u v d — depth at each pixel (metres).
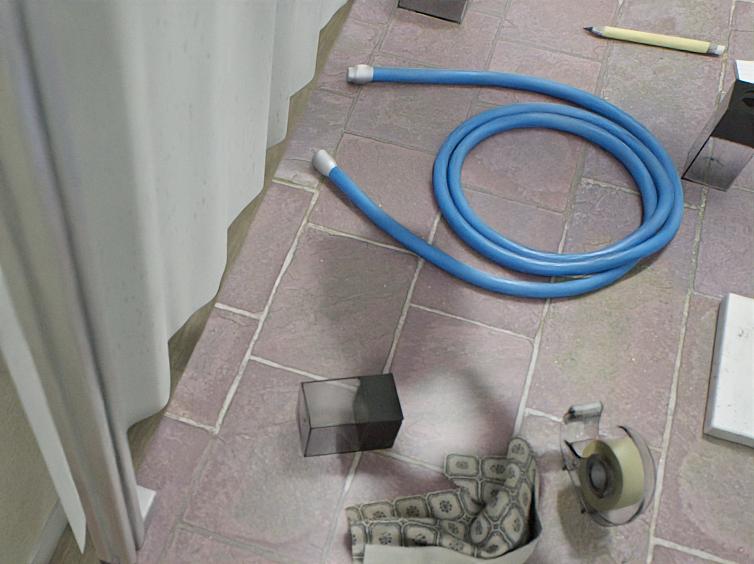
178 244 0.608
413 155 0.782
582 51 0.843
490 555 0.570
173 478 0.635
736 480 0.629
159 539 0.613
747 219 0.742
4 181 0.283
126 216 0.463
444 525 0.597
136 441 1.530
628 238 0.705
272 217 0.750
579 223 0.742
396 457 0.641
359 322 0.698
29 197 0.276
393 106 0.811
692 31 0.854
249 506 0.624
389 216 0.732
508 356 0.681
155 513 0.621
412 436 0.649
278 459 0.641
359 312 0.702
